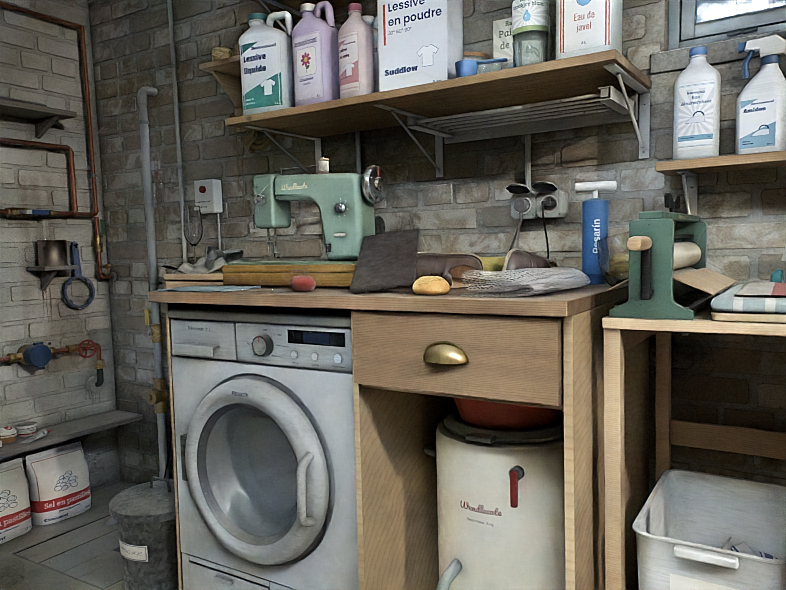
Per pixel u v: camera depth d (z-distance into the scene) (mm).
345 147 2157
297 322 1519
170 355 1777
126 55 2699
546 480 1393
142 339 2800
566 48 1437
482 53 1754
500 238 1895
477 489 1417
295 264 1708
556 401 1168
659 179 1656
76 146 2762
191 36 2493
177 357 1758
